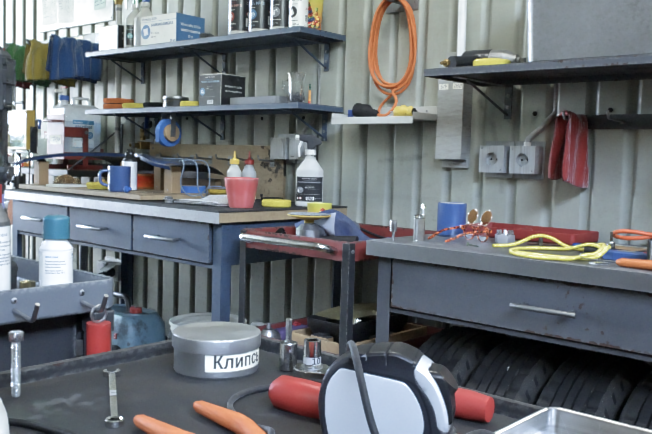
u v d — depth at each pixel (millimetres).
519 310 1729
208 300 3276
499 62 2022
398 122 2393
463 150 2372
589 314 1622
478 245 1936
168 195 2732
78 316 1077
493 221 2356
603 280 1578
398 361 531
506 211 2328
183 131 3342
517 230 2092
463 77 2087
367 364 537
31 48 3667
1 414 319
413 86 2535
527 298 1715
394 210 2603
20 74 3875
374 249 1970
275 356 844
